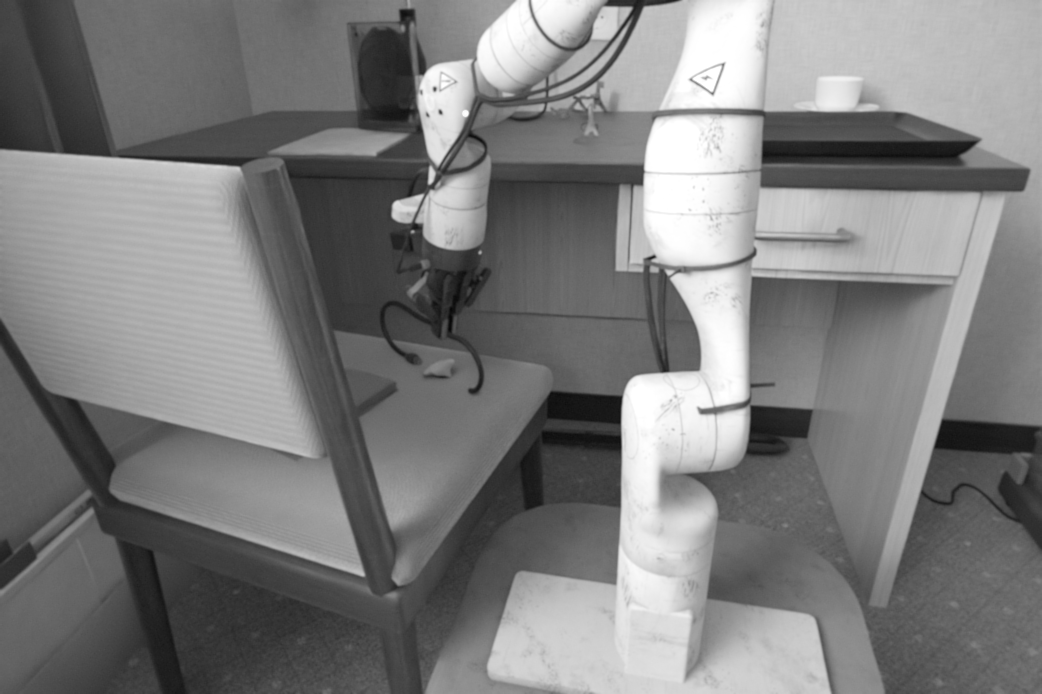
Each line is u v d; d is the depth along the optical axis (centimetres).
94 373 63.7
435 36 140.0
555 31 58.6
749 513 140.0
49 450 105.1
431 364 100.8
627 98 138.7
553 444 161.8
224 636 114.4
